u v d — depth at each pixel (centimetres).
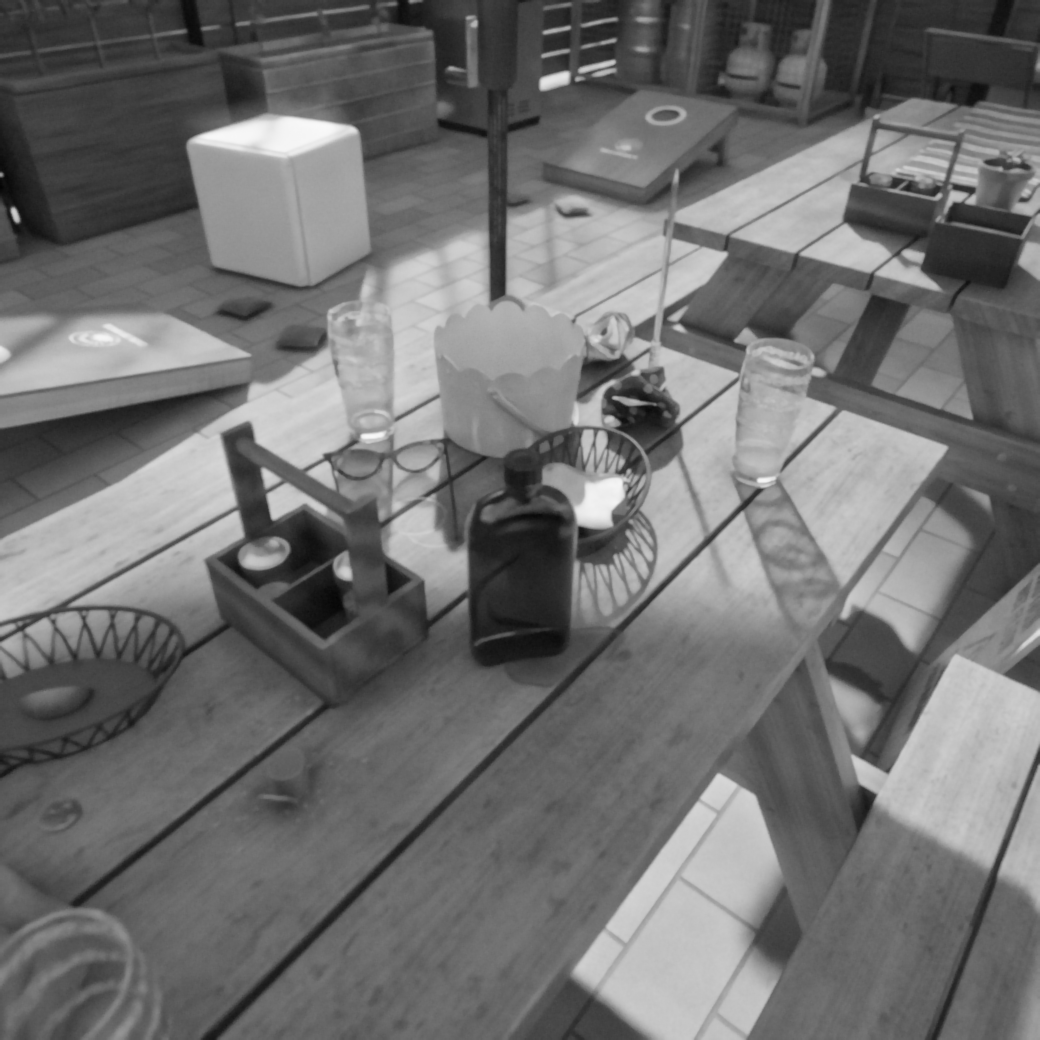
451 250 361.4
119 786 67.4
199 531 93.6
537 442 99.0
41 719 72.0
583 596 85.7
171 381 246.7
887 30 559.1
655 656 79.4
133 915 59.3
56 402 222.3
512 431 102.0
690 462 104.9
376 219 390.0
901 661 180.9
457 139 500.5
